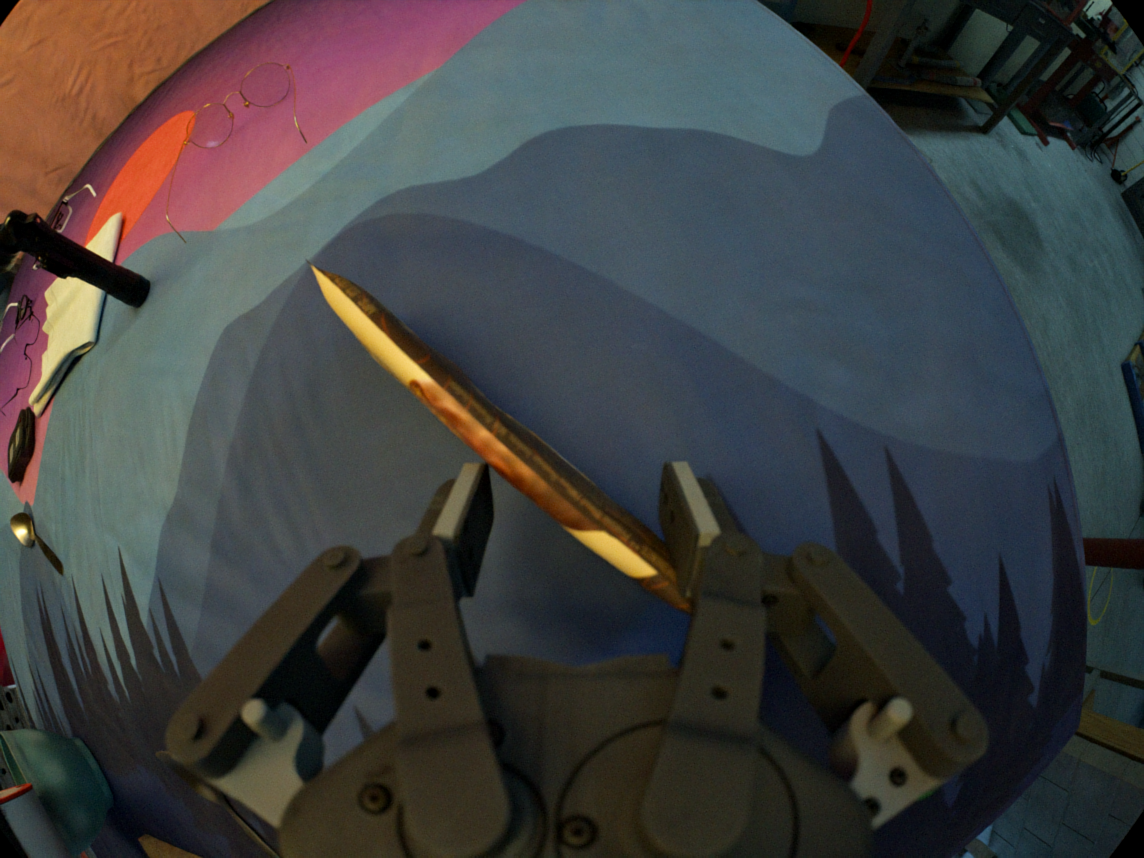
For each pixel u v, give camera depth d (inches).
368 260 7.56
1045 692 4.53
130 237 9.21
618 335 6.89
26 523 7.67
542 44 8.50
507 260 7.28
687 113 7.67
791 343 6.65
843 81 7.76
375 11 10.00
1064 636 4.74
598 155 7.57
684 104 7.73
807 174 7.21
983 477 5.87
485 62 8.50
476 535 4.19
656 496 6.43
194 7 9.41
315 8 11.01
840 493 6.17
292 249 7.86
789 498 6.24
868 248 6.84
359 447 6.93
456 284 7.28
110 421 7.81
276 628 2.32
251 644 2.14
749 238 7.03
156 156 10.17
